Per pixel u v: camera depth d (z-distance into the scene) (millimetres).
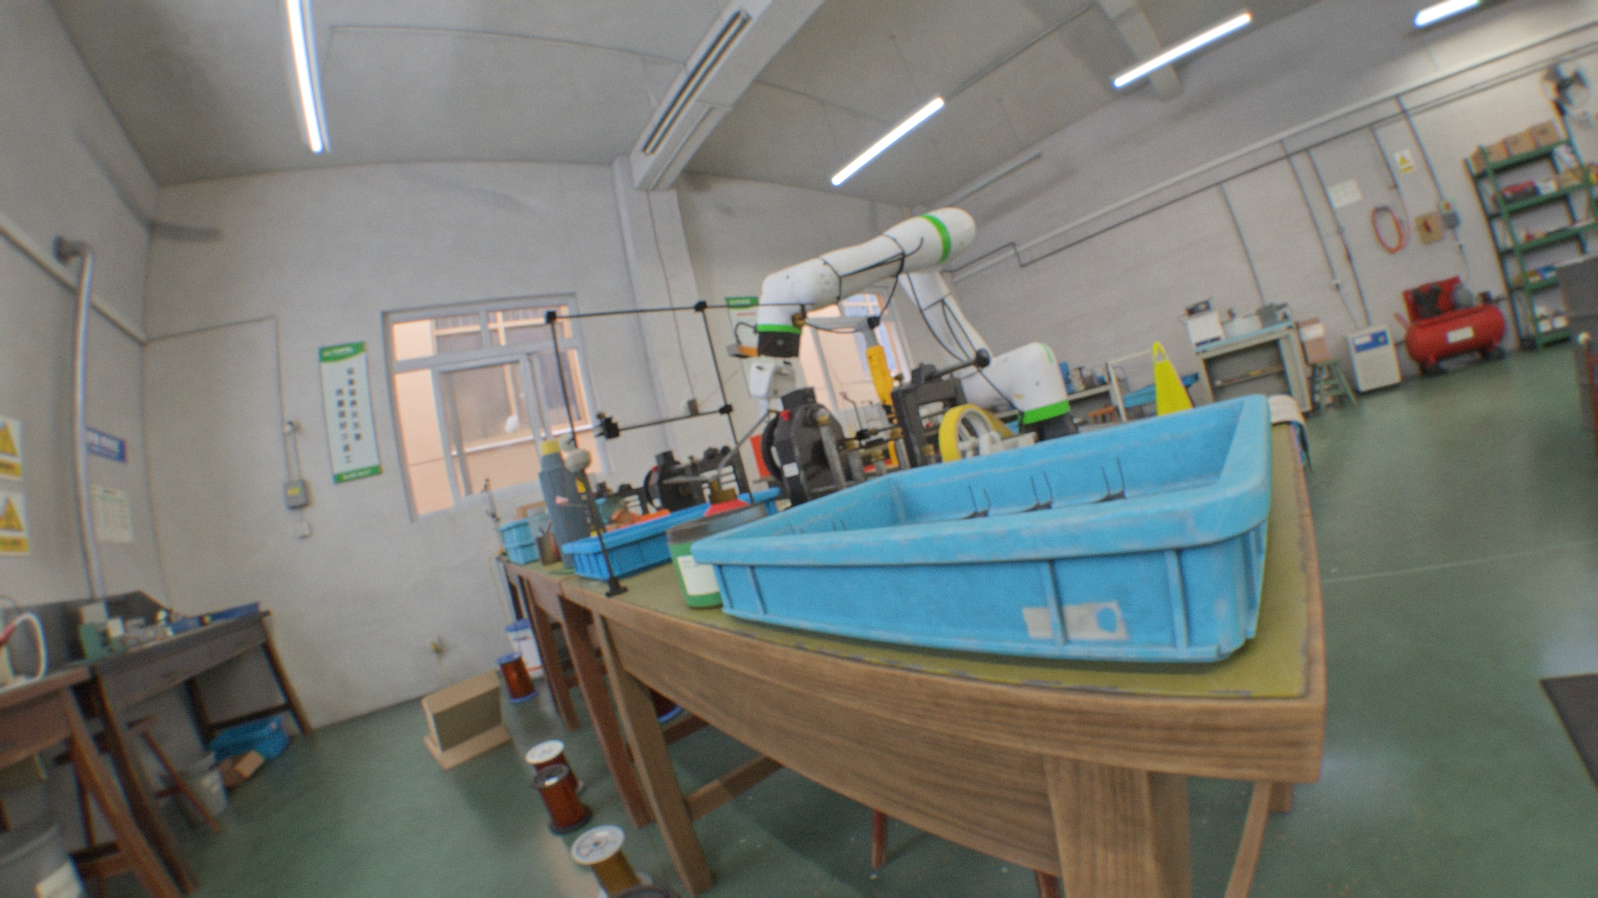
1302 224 3489
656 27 2611
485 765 1476
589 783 1317
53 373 769
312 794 1179
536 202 3477
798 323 936
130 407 1349
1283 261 3726
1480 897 198
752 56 2757
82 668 465
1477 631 575
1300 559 171
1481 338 2192
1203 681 130
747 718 456
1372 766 505
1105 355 5421
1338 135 2938
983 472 444
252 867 693
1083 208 5207
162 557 1461
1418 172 2481
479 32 2080
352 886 732
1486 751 358
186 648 1014
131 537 1230
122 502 1201
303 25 1024
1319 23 2689
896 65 3623
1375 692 649
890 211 6435
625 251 3937
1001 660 200
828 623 281
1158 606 145
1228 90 3625
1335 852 412
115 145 1003
